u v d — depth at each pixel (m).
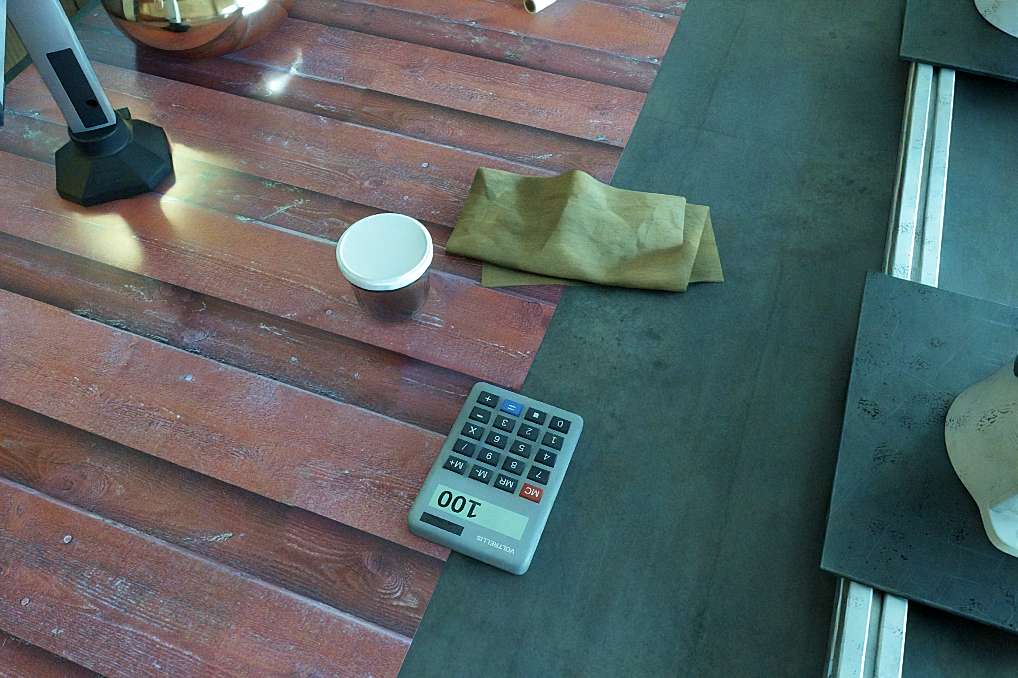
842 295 0.781
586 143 0.910
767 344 0.749
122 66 1.009
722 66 0.992
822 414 0.705
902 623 0.560
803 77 0.977
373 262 0.717
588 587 0.620
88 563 0.634
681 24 1.044
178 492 0.669
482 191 0.844
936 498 0.608
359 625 0.603
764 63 0.994
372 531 0.647
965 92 0.957
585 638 0.598
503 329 0.761
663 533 0.644
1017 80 0.900
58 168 0.875
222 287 0.796
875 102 0.948
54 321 0.775
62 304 0.787
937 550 0.584
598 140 0.912
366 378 0.731
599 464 0.681
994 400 0.589
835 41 1.019
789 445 0.688
